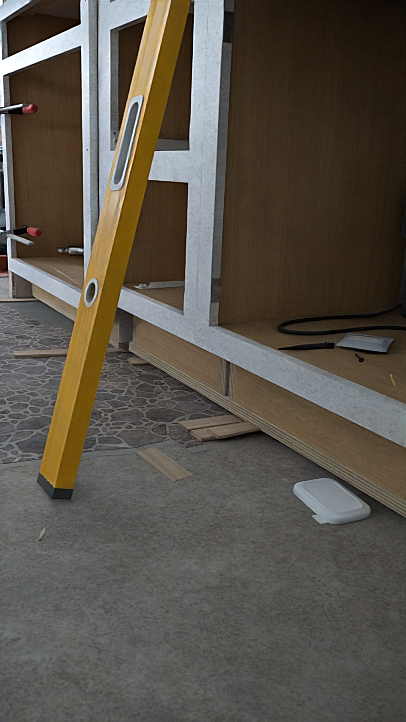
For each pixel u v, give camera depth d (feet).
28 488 3.063
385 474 2.953
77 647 2.069
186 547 2.640
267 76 3.500
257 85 3.483
